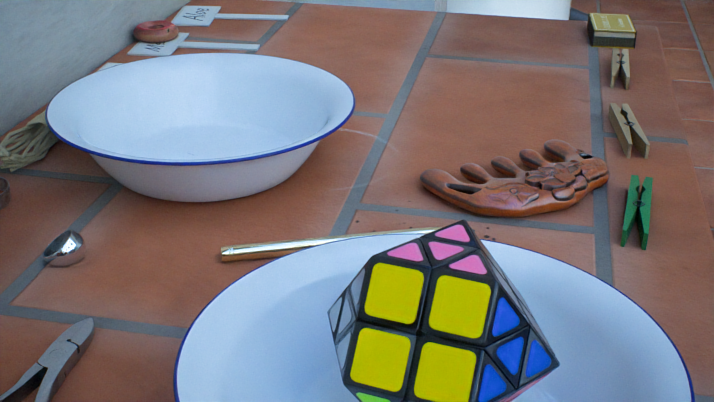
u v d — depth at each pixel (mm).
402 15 893
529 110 676
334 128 532
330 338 401
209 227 515
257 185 536
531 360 331
